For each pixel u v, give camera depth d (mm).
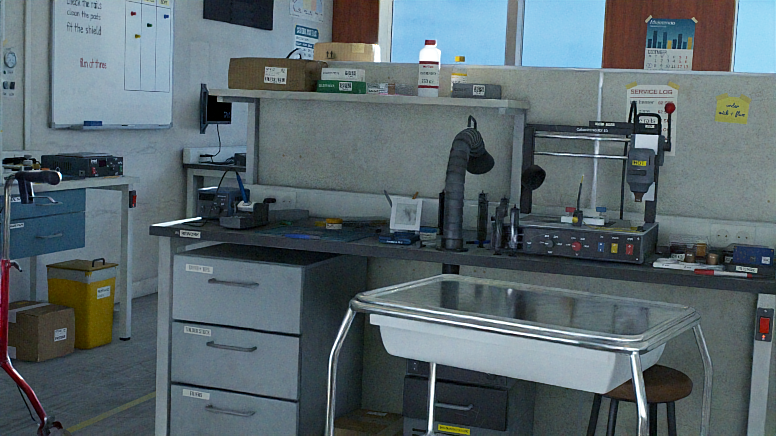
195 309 3099
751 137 3076
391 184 3478
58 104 5306
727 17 7355
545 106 3279
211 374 3098
